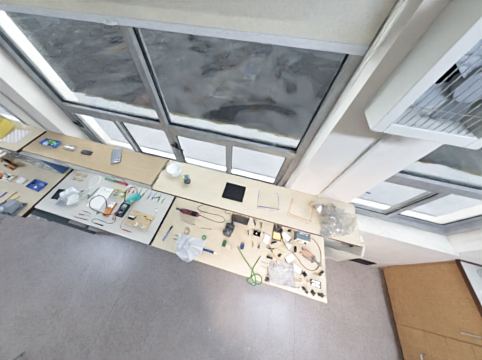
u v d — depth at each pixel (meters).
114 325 1.652
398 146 0.655
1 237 2.107
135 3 0.576
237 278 1.912
